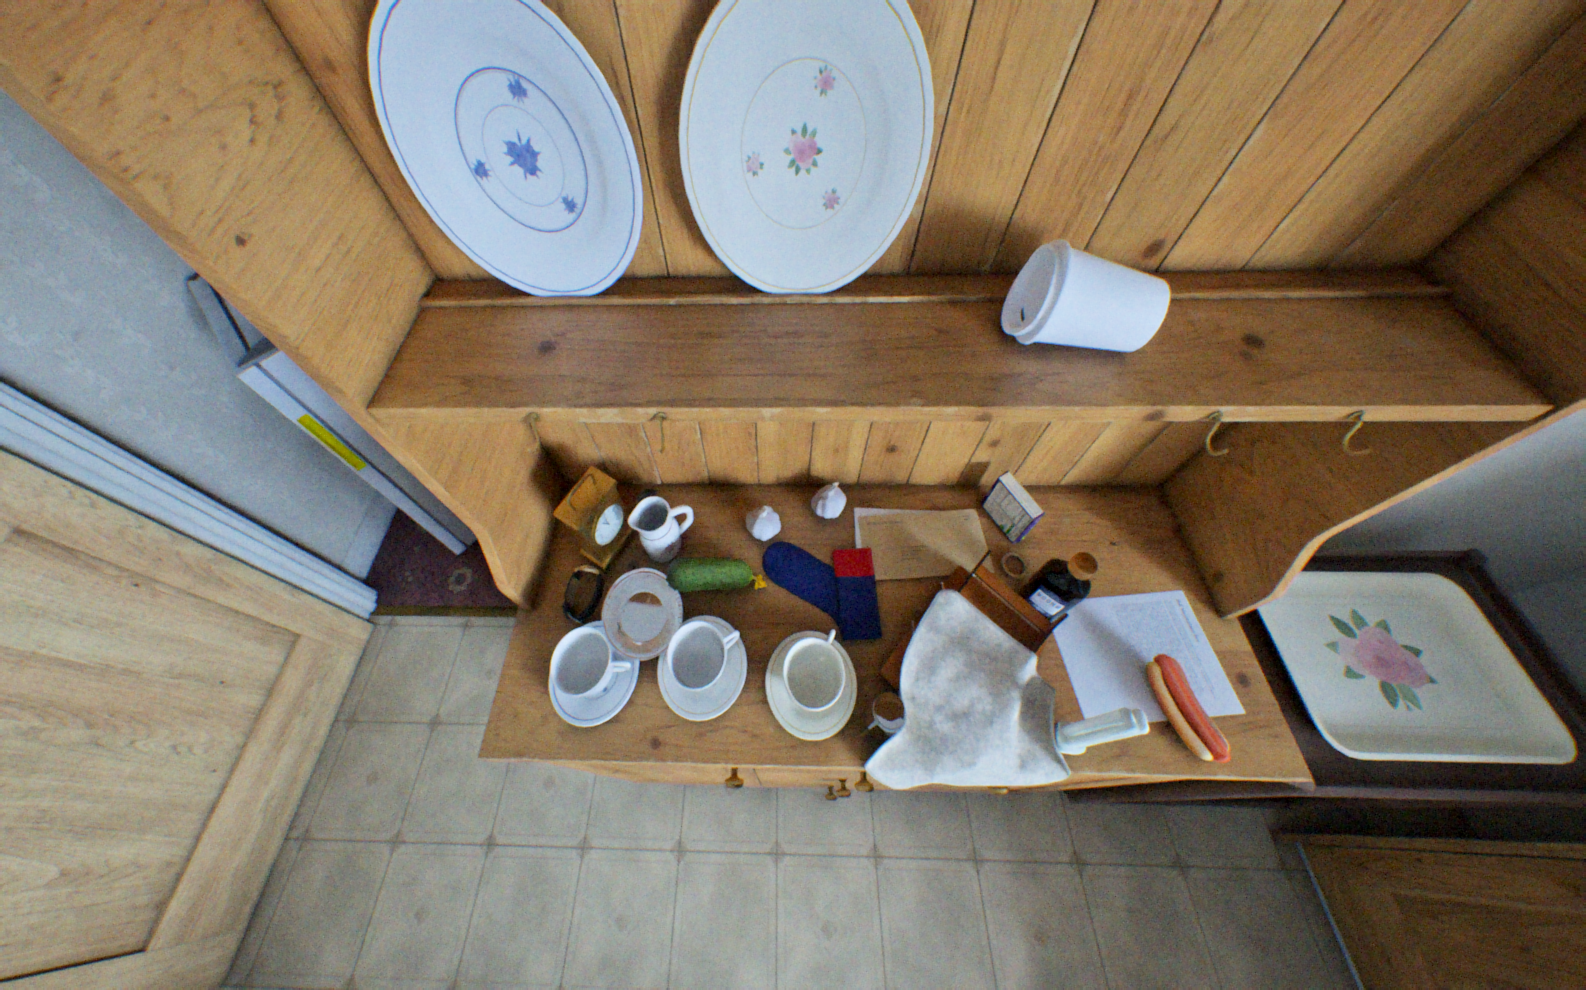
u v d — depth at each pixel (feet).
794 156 1.348
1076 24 1.135
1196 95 1.240
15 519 2.873
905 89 1.192
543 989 3.915
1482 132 1.291
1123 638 2.271
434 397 1.445
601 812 4.508
